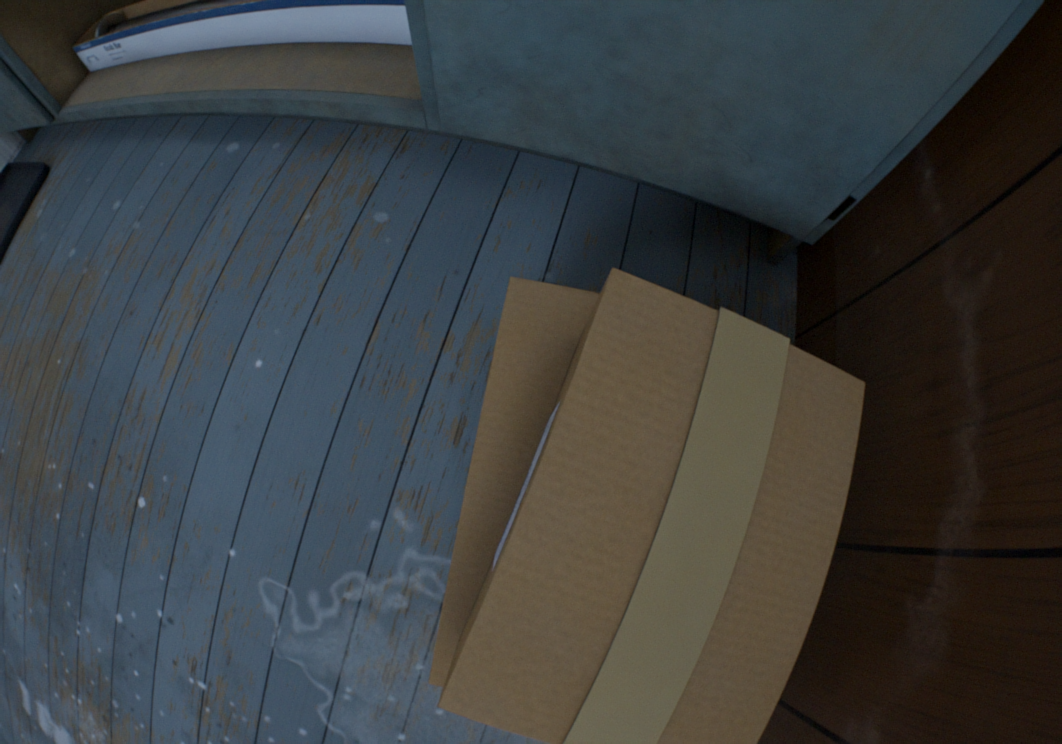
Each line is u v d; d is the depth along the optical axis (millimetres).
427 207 536
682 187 411
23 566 375
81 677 340
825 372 228
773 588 195
